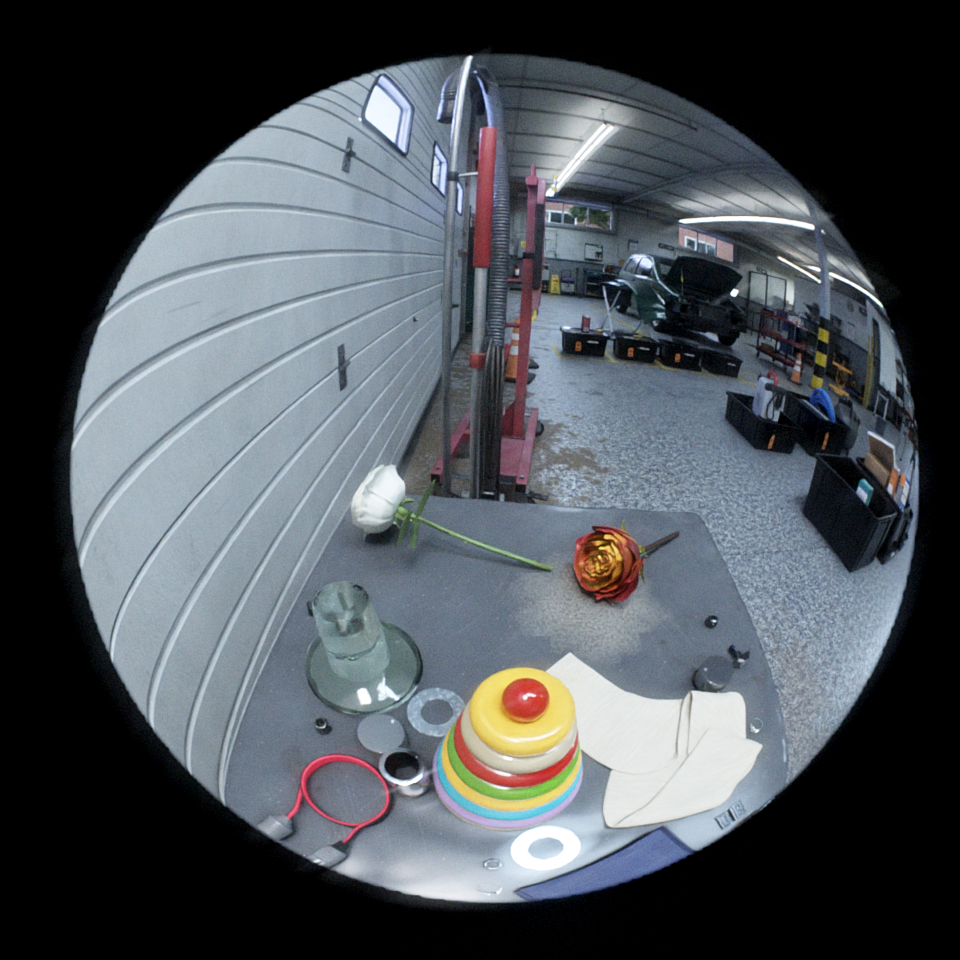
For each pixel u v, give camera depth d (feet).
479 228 2.043
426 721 1.027
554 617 1.422
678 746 0.882
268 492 2.126
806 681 2.503
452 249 2.502
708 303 17.576
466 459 6.143
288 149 1.363
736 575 4.007
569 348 12.696
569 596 1.513
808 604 3.439
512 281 4.683
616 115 11.202
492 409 2.473
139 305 0.783
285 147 1.314
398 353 5.198
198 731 1.036
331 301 2.764
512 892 0.455
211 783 0.830
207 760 0.967
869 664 2.097
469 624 1.380
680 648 1.269
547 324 18.310
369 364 3.977
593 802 0.781
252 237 1.478
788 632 3.144
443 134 5.753
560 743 0.593
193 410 1.346
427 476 5.664
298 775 0.772
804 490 5.797
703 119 7.224
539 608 1.460
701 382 11.403
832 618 3.140
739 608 1.416
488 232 2.063
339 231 2.599
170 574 1.175
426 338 7.250
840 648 2.687
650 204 32.504
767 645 3.056
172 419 1.197
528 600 1.494
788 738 1.975
